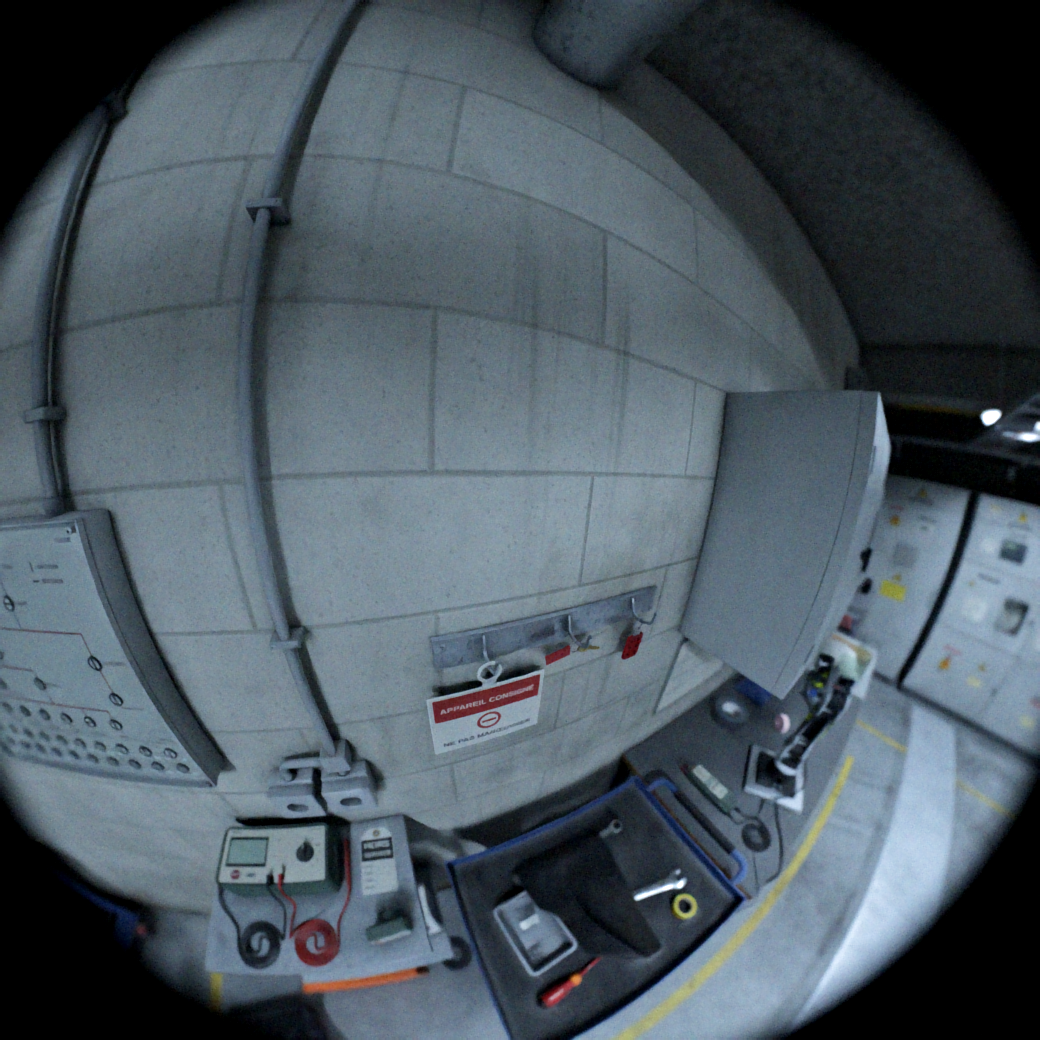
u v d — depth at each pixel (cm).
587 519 45.3
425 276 27.2
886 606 156.9
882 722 113.2
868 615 172.0
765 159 38.8
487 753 51.8
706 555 61.1
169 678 23.7
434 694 42.3
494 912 33.2
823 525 37.5
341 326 25.5
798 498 41.6
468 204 26.0
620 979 18.6
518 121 23.4
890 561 156.8
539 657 49.3
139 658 19.4
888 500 158.7
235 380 22.3
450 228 26.4
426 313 28.6
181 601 24.0
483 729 43.0
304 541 29.5
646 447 46.8
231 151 12.6
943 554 112.2
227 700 28.4
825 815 75.3
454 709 39.2
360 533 32.0
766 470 47.1
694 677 83.7
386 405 29.7
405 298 27.2
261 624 29.1
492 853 48.2
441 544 36.5
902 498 147.0
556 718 57.3
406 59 14.4
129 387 16.6
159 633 22.9
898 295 59.6
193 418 21.2
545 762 61.9
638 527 50.9
